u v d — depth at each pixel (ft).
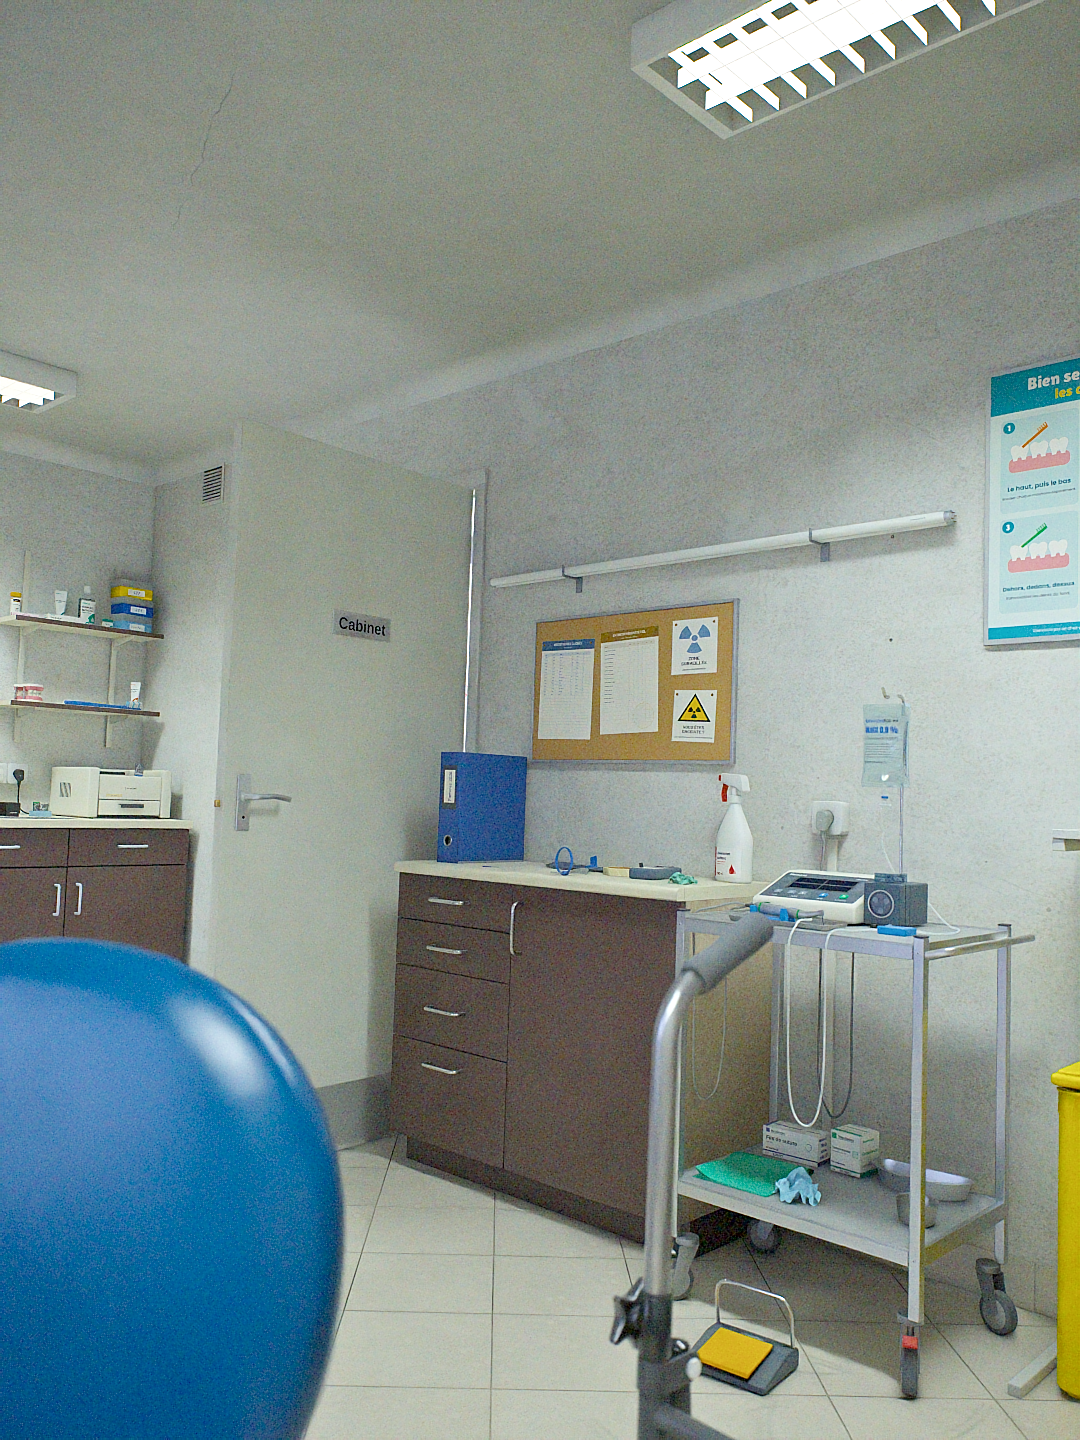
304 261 10.347
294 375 13.206
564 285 10.649
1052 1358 7.225
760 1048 9.482
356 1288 8.059
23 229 9.928
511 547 12.133
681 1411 2.870
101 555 16.802
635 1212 8.835
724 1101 9.099
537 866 10.856
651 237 9.686
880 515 9.278
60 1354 1.820
